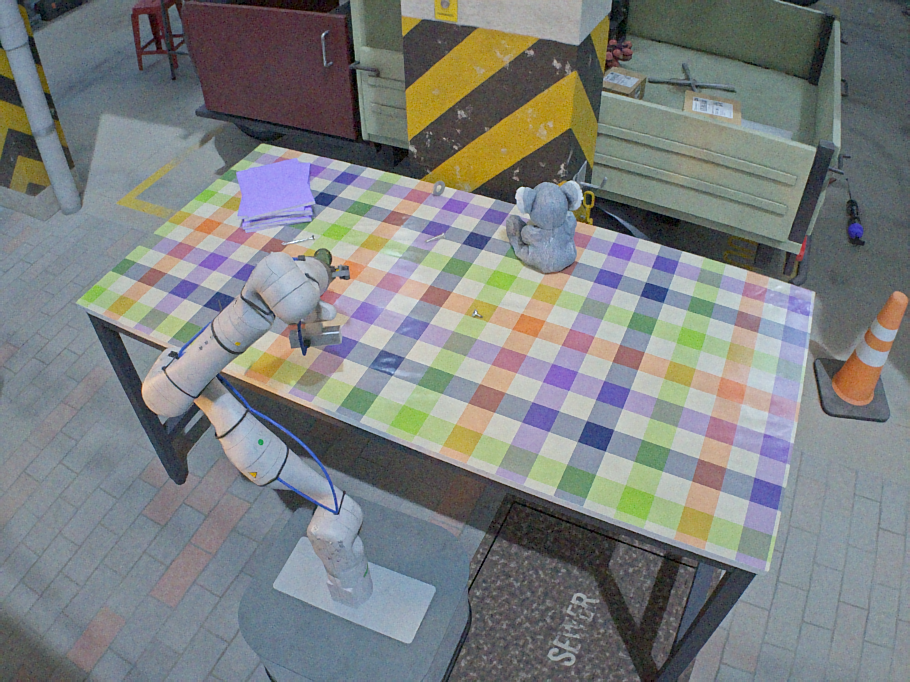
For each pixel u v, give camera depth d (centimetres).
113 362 171.8
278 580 157.4
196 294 158.4
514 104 167.7
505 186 185.6
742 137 182.2
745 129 181.0
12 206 320.7
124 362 172.8
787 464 124.3
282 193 176.7
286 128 271.9
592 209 232.7
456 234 172.6
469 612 181.0
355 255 167.3
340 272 125.5
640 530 116.9
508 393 137.4
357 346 146.4
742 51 287.8
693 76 277.1
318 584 156.9
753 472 123.4
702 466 124.7
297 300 100.5
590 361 143.1
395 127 233.0
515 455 127.2
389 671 143.5
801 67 279.5
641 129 194.9
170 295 158.3
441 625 151.1
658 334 148.3
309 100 253.6
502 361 143.3
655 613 182.1
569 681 169.6
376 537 166.8
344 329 150.0
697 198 201.3
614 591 187.2
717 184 195.3
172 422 201.0
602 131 200.1
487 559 195.0
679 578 189.1
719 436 129.3
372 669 143.8
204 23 248.8
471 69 166.2
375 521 169.9
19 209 318.9
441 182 182.4
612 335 148.2
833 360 243.2
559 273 162.2
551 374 140.7
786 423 131.0
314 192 186.4
